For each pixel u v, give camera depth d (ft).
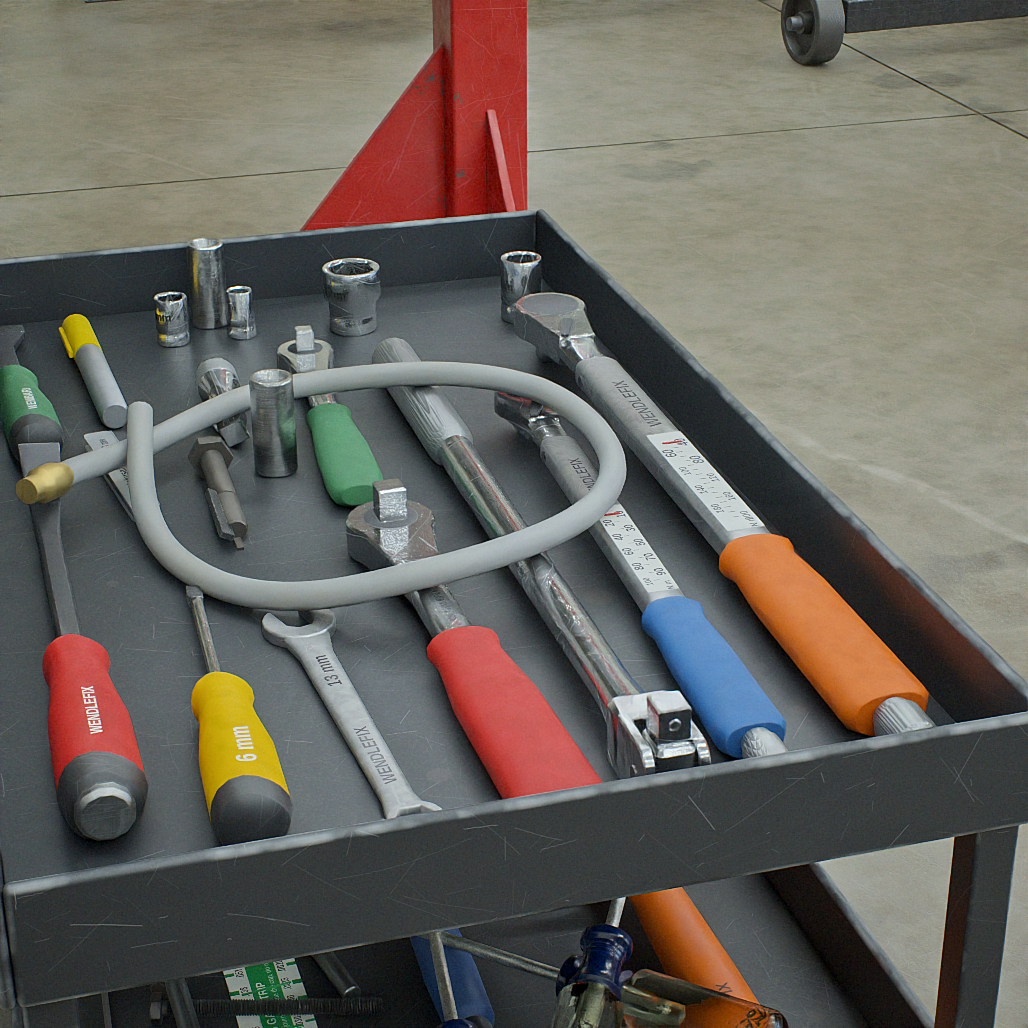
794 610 2.766
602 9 11.523
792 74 10.123
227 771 2.376
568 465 3.200
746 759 2.322
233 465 3.379
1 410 3.463
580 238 7.780
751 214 8.046
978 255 7.579
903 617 2.757
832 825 2.384
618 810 2.285
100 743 2.413
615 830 2.296
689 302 7.128
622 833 2.300
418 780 2.523
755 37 10.869
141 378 3.729
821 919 3.184
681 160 8.743
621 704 2.509
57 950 2.151
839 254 7.596
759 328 6.893
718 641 2.713
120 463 3.234
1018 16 10.599
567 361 3.596
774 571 2.859
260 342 3.893
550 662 2.785
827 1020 3.062
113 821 2.365
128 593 2.972
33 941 2.138
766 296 7.181
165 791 2.503
